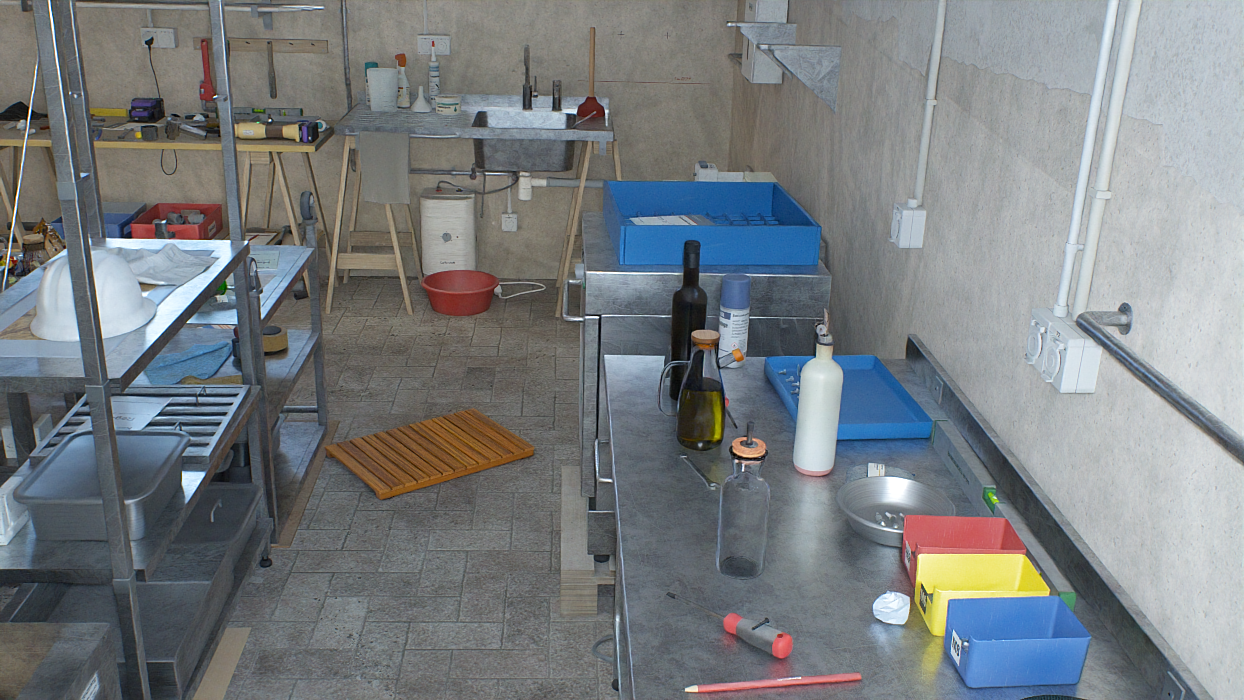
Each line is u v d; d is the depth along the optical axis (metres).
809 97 3.899
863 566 1.801
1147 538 1.625
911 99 2.754
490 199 5.824
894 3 2.914
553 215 5.866
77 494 2.330
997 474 2.082
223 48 2.830
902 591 1.738
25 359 2.198
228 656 2.935
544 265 5.956
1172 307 1.566
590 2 5.511
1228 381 1.433
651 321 2.873
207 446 2.734
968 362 2.347
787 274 2.848
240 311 3.066
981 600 1.590
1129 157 1.690
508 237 5.896
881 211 3.001
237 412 2.951
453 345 5.052
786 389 2.453
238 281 3.037
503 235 5.892
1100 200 1.753
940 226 2.531
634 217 3.299
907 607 1.650
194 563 2.933
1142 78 1.659
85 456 2.487
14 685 2.236
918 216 2.633
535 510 3.698
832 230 3.543
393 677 2.882
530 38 5.557
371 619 3.111
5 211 5.742
